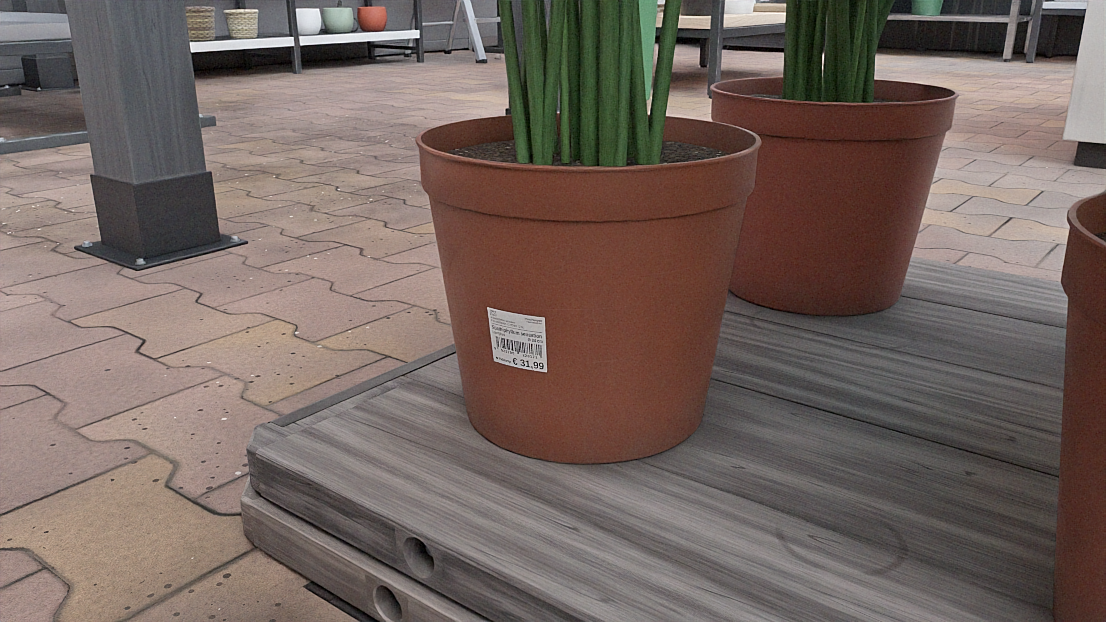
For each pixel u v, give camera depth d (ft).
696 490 1.956
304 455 2.102
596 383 1.959
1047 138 8.055
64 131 8.473
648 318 1.912
